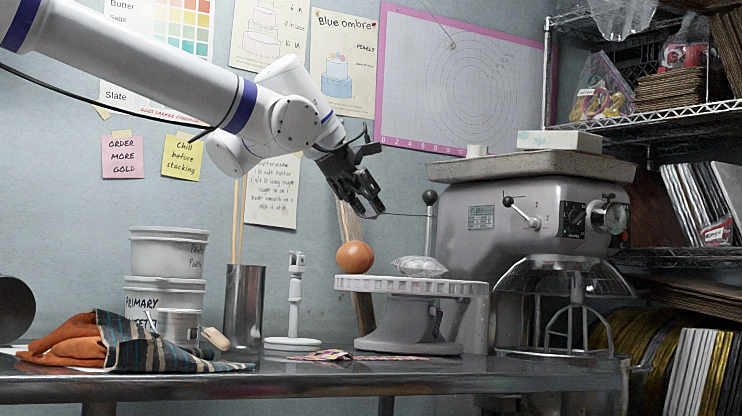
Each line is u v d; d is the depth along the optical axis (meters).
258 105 1.680
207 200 2.416
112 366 1.452
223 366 1.528
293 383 1.554
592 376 1.947
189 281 2.107
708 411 2.485
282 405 2.513
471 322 2.634
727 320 2.676
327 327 2.601
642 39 2.975
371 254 2.282
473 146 2.682
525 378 1.842
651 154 3.304
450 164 2.639
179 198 2.374
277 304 2.517
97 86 2.268
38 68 2.191
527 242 2.454
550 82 3.115
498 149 2.974
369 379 1.638
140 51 1.580
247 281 2.154
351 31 2.683
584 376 1.934
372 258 2.282
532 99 3.066
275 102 1.696
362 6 2.710
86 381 1.364
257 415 2.471
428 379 1.710
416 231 2.786
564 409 1.985
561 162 2.370
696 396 2.521
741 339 2.424
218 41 2.451
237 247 2.458
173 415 2.342
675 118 2.620
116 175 2.281
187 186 2.387
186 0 2.402
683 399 2.544
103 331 1.494
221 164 1.857
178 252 2.107
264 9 2.528
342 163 1.939
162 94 1.618
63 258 2.206
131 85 1.601
